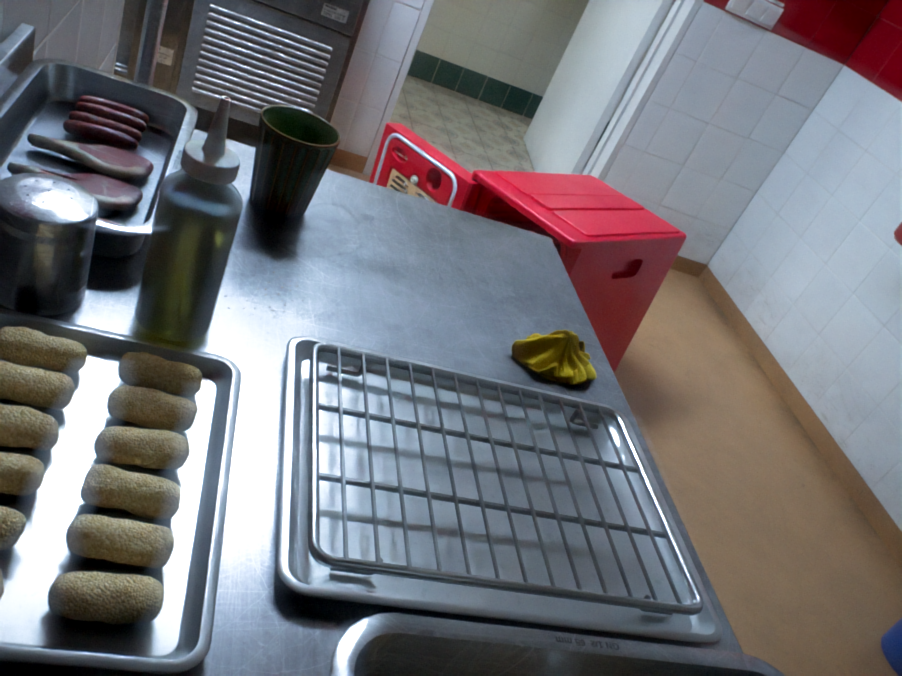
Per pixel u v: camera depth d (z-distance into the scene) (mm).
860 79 3051
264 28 2557
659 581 634
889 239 2755
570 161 3520
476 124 4233
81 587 417
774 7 2958
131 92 886
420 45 4359
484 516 580
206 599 453
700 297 3538
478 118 4329
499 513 624
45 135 802
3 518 430
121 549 446
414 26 2841
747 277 3403
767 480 2534
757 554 2205
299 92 2700
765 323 3236
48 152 780
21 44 813
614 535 657
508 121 4501
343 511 531
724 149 3317
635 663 480
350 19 2571
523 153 4158
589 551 598
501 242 1030
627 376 2713
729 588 2044
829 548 2367
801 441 2834
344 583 515
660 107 3161
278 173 819
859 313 2804
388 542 557
